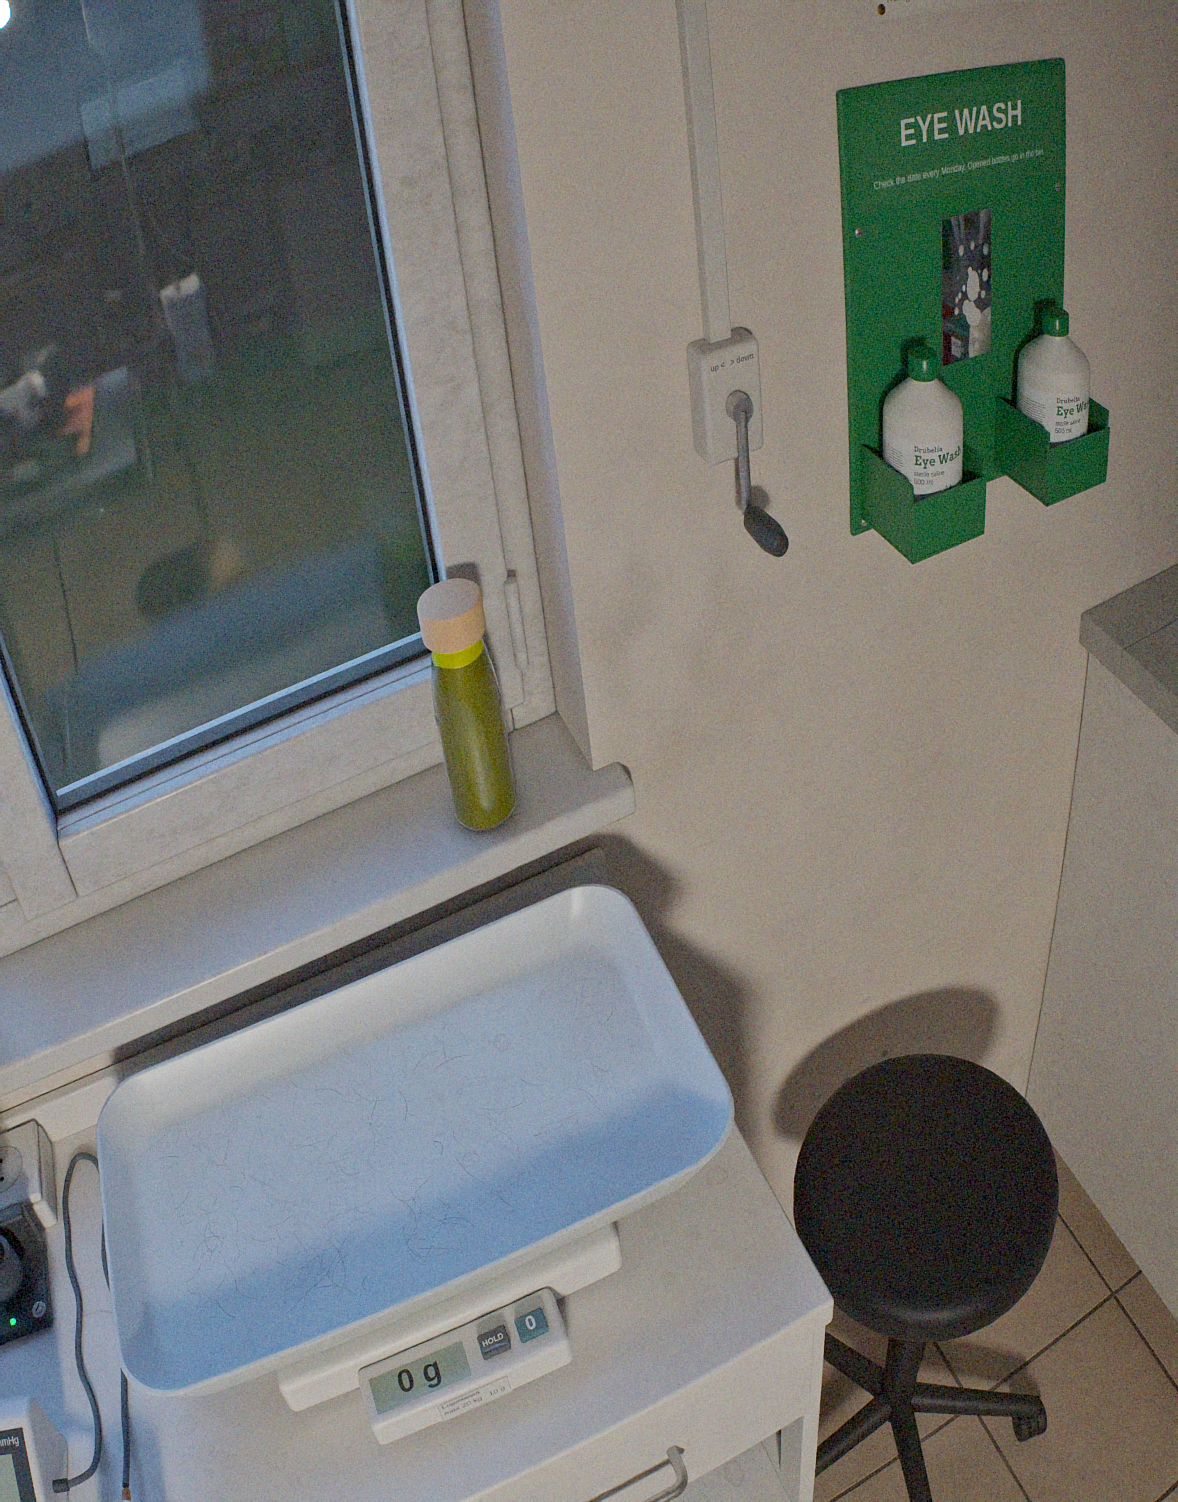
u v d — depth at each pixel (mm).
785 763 1315
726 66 946
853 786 1375
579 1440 857
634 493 1094
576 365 1016
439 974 1116
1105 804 1496
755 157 994
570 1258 922
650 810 1264
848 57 982
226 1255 948
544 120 910
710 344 1038
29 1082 1048
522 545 1182
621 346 1025
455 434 1079
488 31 895
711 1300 927
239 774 1136
